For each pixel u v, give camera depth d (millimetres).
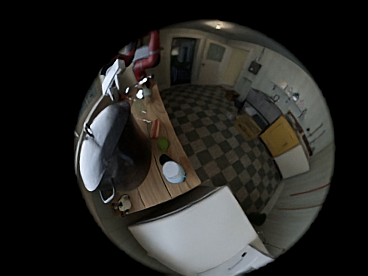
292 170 1067
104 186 80
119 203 150
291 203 586
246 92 1984
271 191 1253
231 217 282
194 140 1432
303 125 856
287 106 1093
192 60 1612
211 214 280
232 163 1377
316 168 423
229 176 1267
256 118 1887
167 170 214
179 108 1734
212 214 281
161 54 882
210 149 1414
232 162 1385
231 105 2203
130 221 234
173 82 2176
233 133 1683
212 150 1413
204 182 1162
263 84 1347
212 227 250
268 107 1251
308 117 629
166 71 1532
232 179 1253
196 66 1806
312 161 646
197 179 340
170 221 234
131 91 576
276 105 1323
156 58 289
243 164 1409
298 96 616
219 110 1948
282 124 1061
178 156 368
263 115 1461
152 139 377
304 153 732
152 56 245
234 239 218
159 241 160
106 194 172
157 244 145
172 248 154
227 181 1226
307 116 649
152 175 306
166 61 1194
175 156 365
